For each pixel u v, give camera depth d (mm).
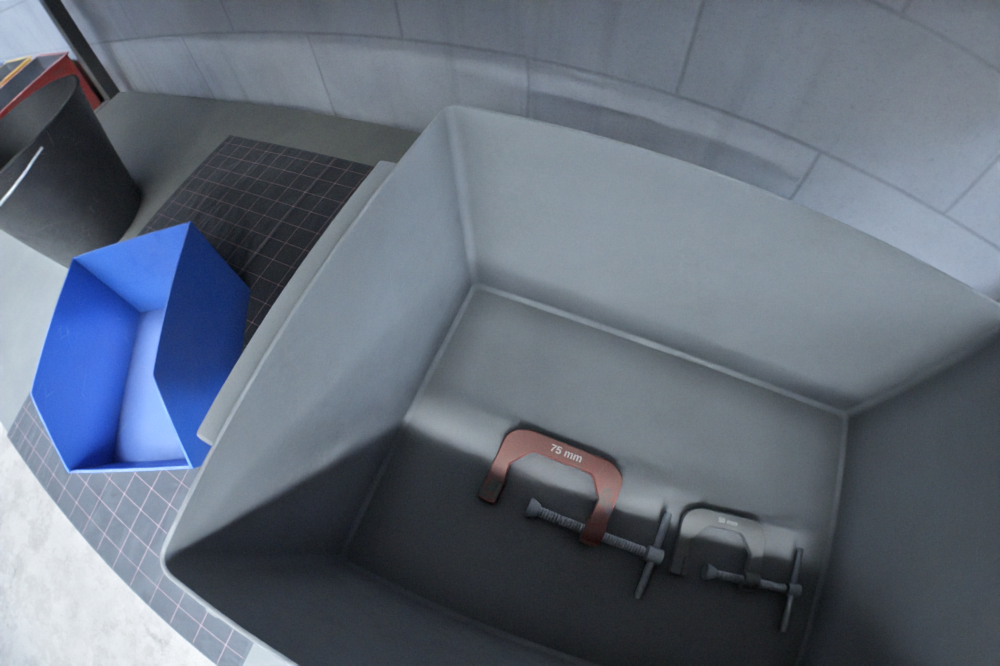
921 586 235
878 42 303
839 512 392
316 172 648
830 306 323
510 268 481
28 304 568
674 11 392
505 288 523
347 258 264
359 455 382
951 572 212
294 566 304
